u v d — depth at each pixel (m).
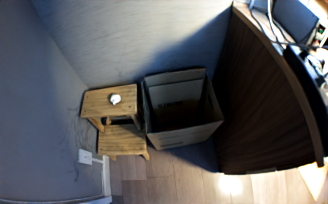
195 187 0.768
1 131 0.163
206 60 0.698
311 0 0.236
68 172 0.445
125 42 0.549
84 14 0.390
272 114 0.318
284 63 0.242
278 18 0.336
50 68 0.435
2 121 0.173
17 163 0.195
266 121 0.349
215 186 0.753
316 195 0.383
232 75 0.562
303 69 0.184
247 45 0.400
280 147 0.272
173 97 0.791
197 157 0.877
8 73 0.206
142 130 0.781
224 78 0.653
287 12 0.273
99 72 0.682
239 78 0.504
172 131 0.571
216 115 0.658
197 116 1.028
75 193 0.433
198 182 0.784
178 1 0.410
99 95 0.660
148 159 0.878
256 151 0.402
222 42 0.592
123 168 0.866
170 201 0.730
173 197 0.744
